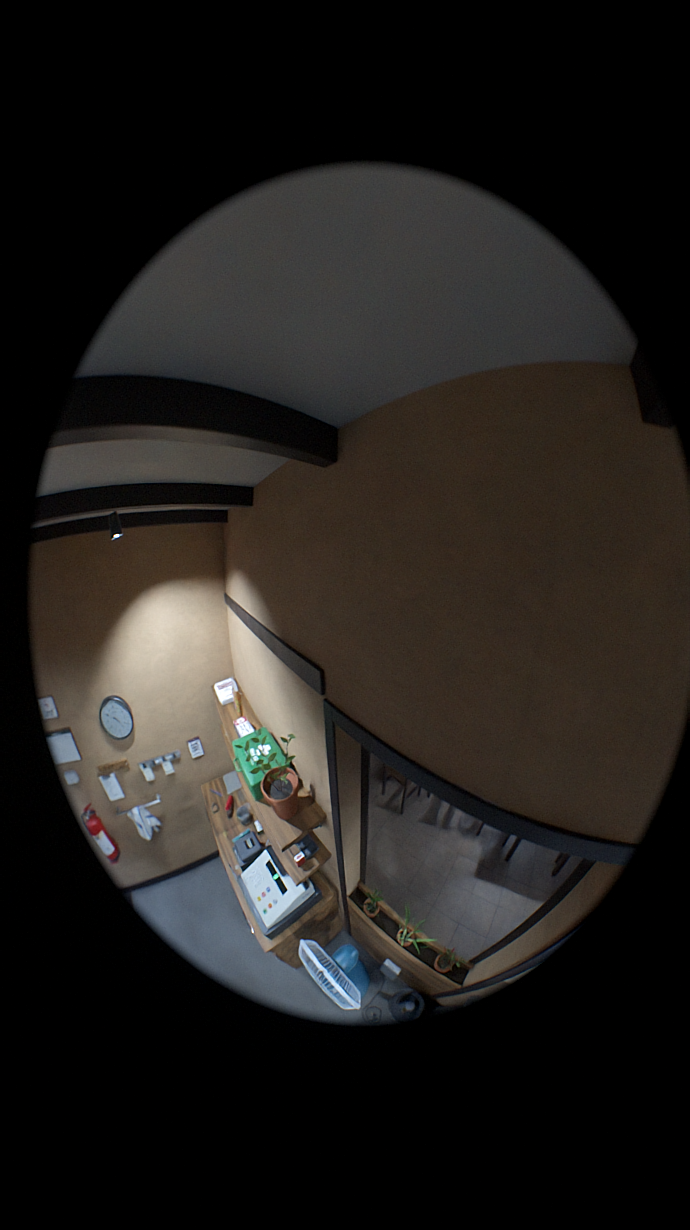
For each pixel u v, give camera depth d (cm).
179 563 113.1
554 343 12.3
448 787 30.9
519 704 23.7
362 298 14.4
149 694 97.2
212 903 81.4
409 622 35.7
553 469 18.3
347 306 15.4
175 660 113.8
